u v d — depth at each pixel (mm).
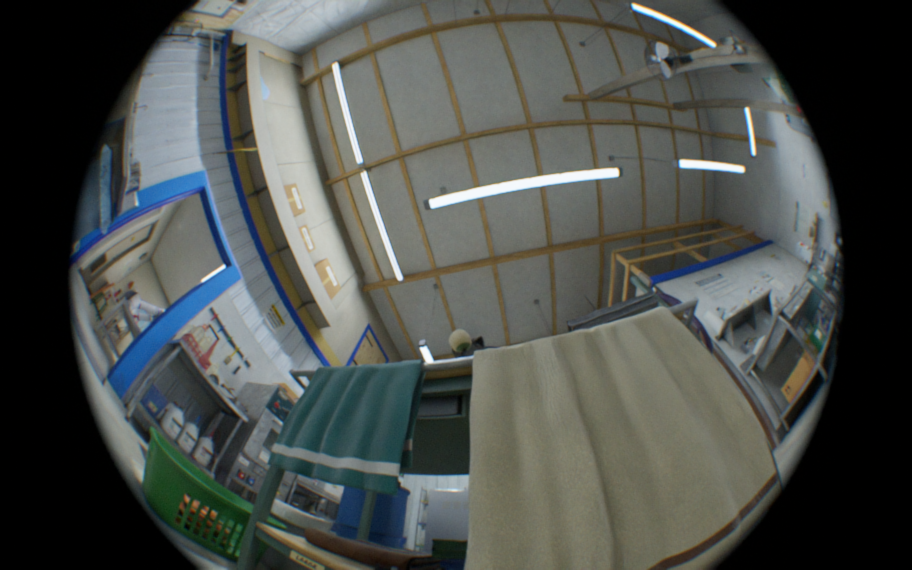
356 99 3360
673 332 393
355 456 349
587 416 336
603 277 4872
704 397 239
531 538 183
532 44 2716
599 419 319
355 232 4641
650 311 484
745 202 2409
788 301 475
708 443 158
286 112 2707
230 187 1917
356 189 4221
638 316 486
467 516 1047
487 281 5048
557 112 3373
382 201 4333
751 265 1730
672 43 1686
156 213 1461
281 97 2500
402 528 769
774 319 567
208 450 773
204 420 1093
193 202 2018
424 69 3107
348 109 3244
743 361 943
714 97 1913
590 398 363
